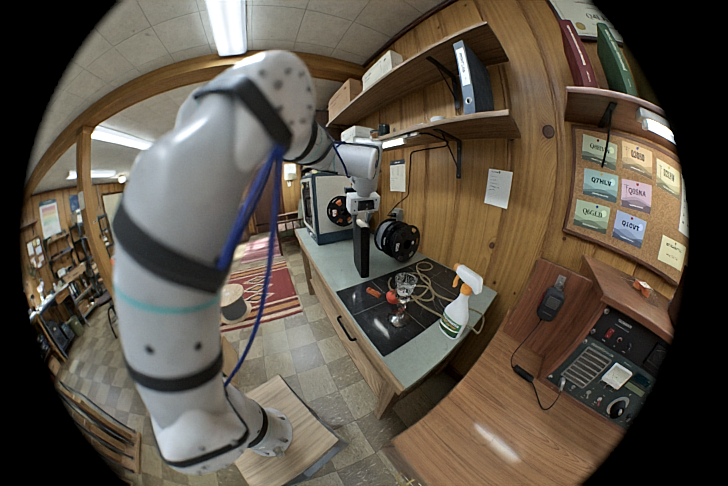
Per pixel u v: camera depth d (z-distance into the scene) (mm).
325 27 478
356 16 399
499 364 258
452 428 156
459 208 667
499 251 516
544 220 328
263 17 291
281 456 150
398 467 222
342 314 538
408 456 123
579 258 210
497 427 114
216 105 66
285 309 1476
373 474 260
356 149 425
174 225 58
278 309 1467
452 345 358
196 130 60
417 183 869
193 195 66
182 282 63
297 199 4160
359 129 925
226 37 303
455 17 233
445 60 346
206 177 71
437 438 145
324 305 1279
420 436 159
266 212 3859
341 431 505
